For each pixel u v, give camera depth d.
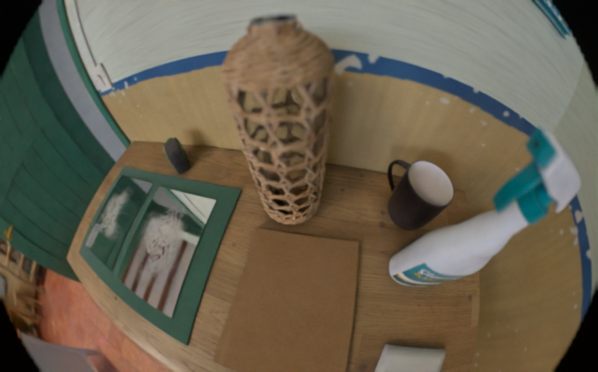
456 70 0.160
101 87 0.283
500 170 0.245
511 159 0.212
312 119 0.145
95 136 0.929
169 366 0.160
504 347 0.113
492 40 0.097
